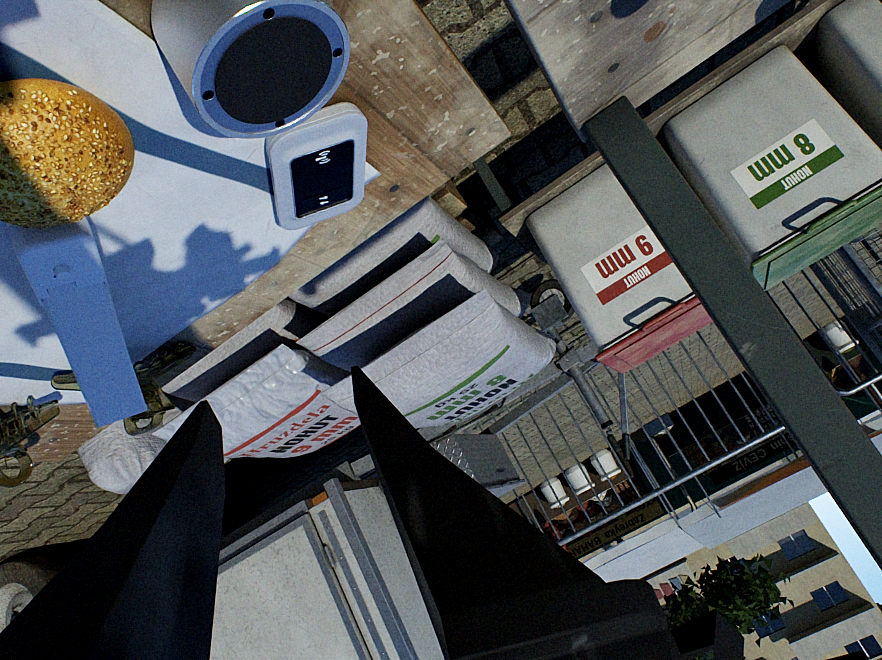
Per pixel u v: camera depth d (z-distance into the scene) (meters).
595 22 0.360
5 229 0.352
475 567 0.099
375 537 2.838
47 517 3.033
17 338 0.435
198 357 0.578
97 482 1.823
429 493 0.114
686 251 0.412
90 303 0.379
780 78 1.611
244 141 0.375
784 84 1.605
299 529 2.803
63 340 0.385
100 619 0.102
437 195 1.868
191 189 0.390
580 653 0.093
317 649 2.710
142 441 1.862
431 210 1.655
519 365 1.718
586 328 1.720
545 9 0.333
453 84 0.419
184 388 1.888
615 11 0.360
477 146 0.492
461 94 0.431
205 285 0.484
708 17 0.406
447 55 0.393
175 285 0.466
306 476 4.577
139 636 0.111
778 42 1.618
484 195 2.293
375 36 0.355
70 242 0.334
